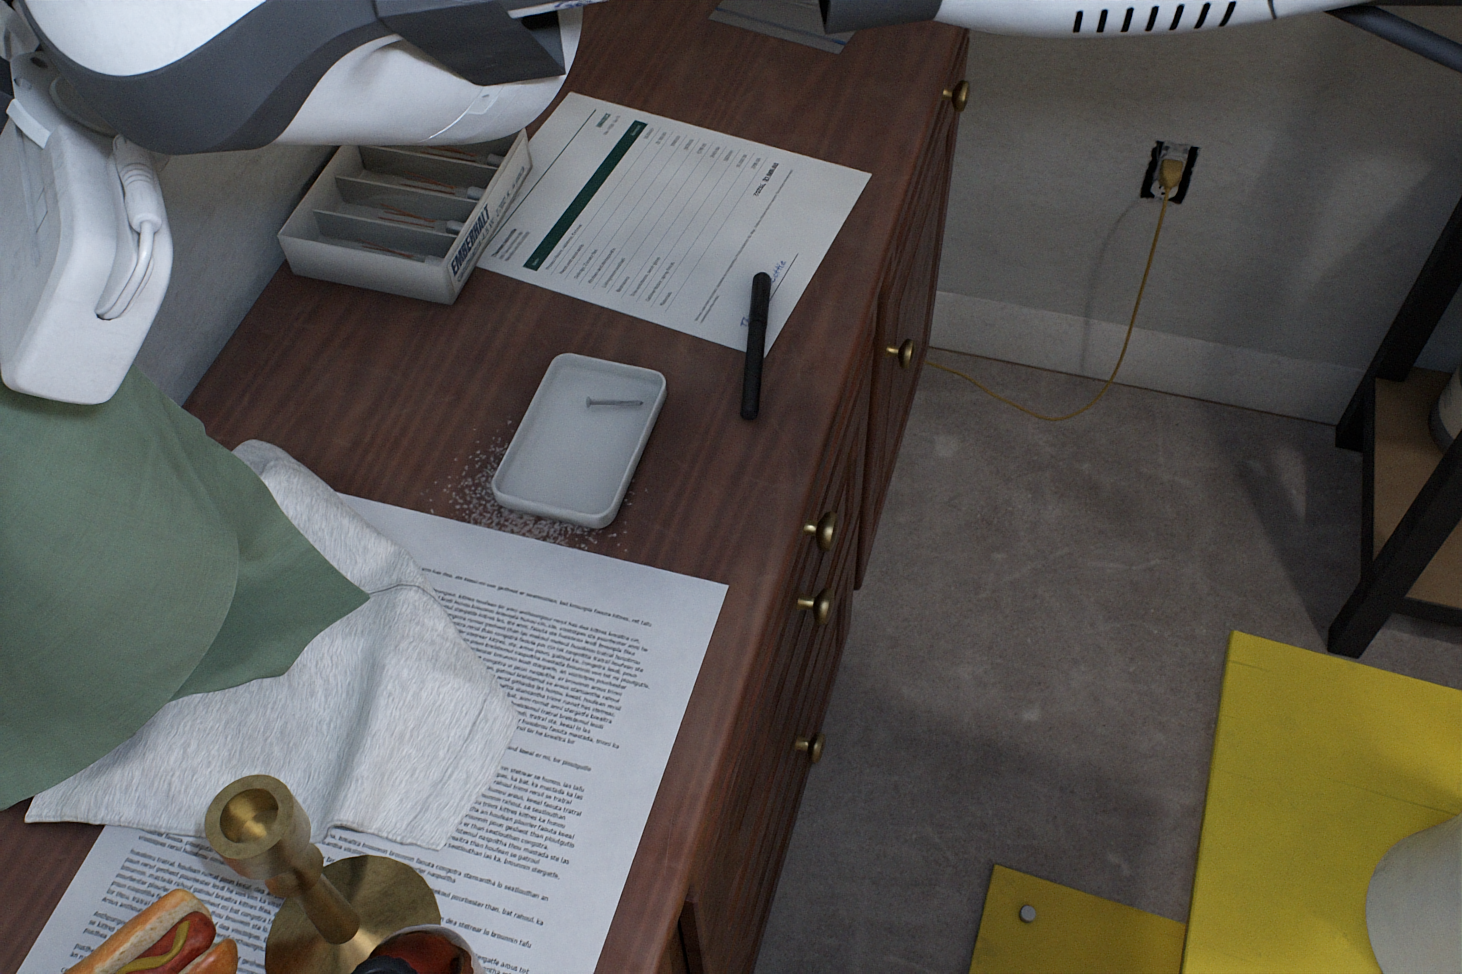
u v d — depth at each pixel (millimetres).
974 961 1516
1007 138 1764
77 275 448
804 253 1010
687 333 964
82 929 715
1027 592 1823
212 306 980
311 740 771
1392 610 1645
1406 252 1725
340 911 656
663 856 730
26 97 483
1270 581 1822
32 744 755
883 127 1098
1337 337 1869
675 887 721
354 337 972
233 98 332
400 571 818
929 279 1681
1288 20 1524
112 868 735
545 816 746
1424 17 1476
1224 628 1780
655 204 1048
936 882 1585
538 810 748
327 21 316
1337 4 315
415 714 757
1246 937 787
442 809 745
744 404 907
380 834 739
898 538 1882
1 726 753
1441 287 1680
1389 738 860
